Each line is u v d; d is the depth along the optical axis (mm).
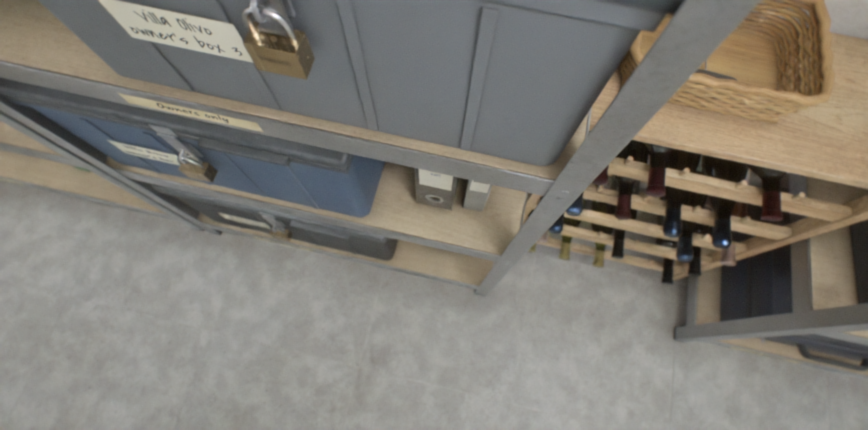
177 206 1252
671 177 822
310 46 410
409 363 1338
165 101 564
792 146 690
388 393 1310
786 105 639
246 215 1163
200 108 560
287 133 572
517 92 405
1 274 1395
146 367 1318
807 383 1345
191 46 449
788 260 1136
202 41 436
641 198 954
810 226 893
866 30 749
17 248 1422
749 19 767
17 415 1270
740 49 737
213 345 1342
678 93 669
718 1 253
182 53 472
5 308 1363
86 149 917
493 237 931
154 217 1465
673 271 1347
